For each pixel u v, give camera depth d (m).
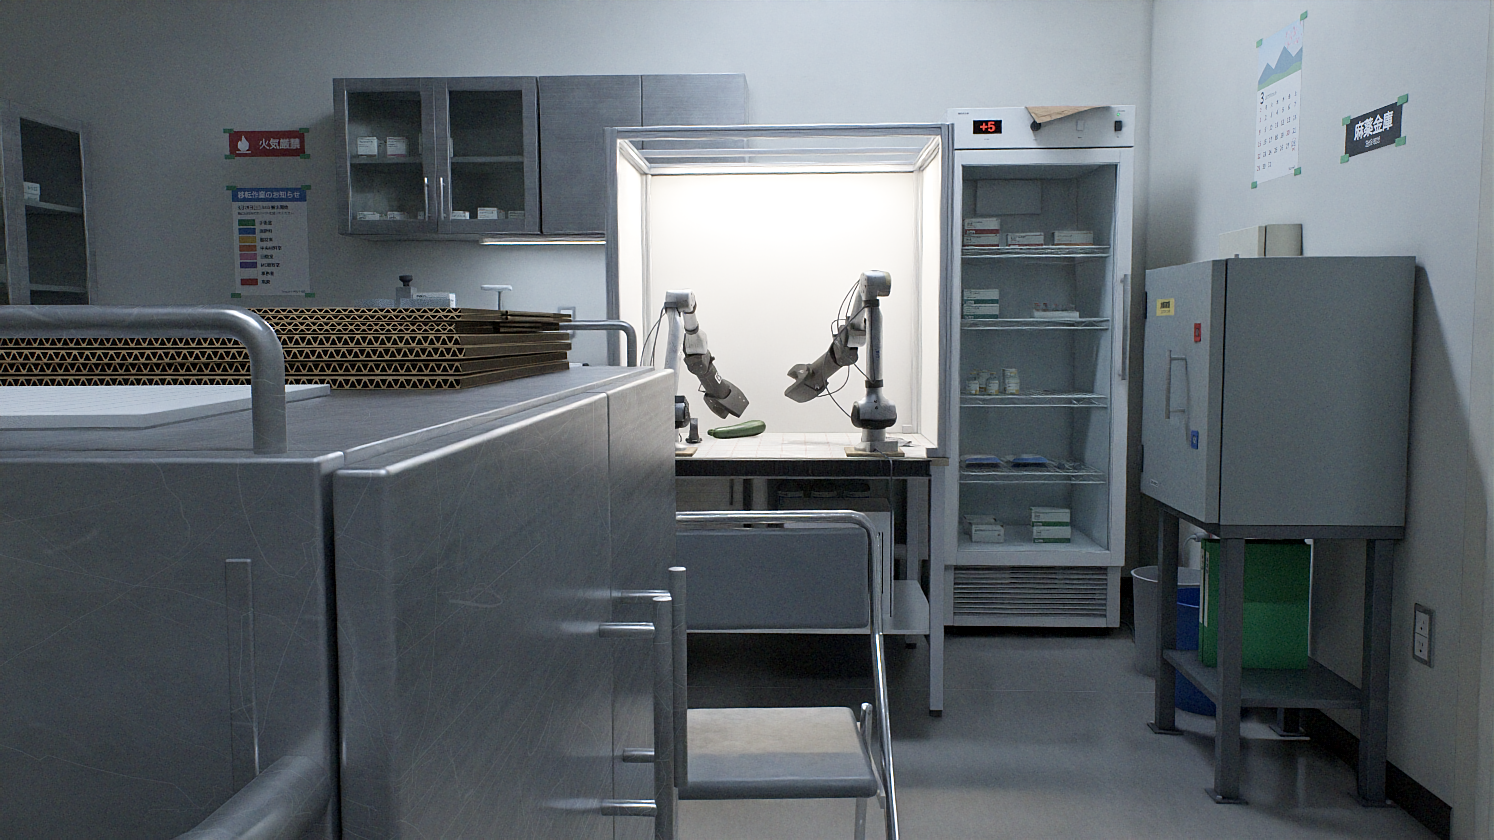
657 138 2.932
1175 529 2.870
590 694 0.644
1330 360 2.409
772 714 1.811
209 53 4.369
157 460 0.330
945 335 2.941
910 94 4.252
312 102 4.364
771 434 3.617
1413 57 2.421
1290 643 2.725
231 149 4.393
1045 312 3.817
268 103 4.373
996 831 2.345
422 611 0.357
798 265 3.625
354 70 4.347
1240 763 2.707
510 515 0.466
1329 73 2.798
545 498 0.530
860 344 3.178
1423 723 2.384
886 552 3.204
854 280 3.620
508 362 0.803
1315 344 2.408
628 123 3.994
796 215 3.613
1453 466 2.271
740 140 3.980
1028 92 4.231
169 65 4.380
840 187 3.600
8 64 4.410
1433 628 2.339
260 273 4.426
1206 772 2.653
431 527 0.366
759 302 3.640
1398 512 2.427
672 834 0.679
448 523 0.383
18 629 0.335
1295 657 2.726
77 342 0.698
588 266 4.362
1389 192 2.514
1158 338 2.762
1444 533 2.303
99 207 4.437
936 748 2.803
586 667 0.632
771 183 3.608
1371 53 2.596
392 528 0.331
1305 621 2.718
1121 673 3.402
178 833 0.338
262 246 4.417
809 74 4.264
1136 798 2.507
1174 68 3.939
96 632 0.334
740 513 1.862
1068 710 3.077
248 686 0.332
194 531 0.330
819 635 3.828
